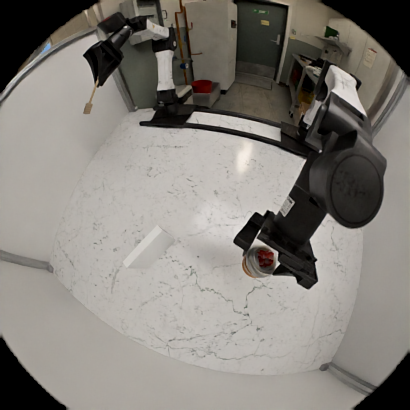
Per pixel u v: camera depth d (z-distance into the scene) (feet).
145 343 1.099
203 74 5.207
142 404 0.294
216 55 4.028
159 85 1.476
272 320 1.156
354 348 0.609
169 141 1.925
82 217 1.607
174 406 0.369
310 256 0.463
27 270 0.808
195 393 0.574
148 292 1.300
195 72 5.154
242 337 1.116
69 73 0.673
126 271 1.373
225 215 1.533
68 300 1.071
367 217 0.220
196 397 0.523
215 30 2.686
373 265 0.998
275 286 1.274
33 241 1.070
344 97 0.306
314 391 0.395
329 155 0.279
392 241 0.765
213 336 1.136
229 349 1.074
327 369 0.698
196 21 2.239
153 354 1.001
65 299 1.041
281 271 0.713
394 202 0.798
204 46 3.619
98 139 1.945
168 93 1.567
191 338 1.133
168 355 1.054
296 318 1.134
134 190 1.685
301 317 1.130
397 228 0.712
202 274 1.352
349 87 0.314
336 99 0.307
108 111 1.853
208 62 4.478
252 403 0.453
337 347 0.873
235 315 1.204
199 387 0.665
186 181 1.685
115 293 1.289
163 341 1.117
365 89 1.466
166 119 1.999
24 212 0.881
